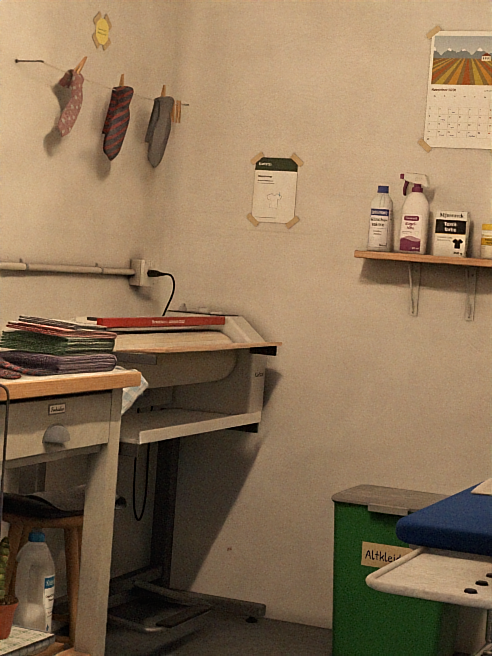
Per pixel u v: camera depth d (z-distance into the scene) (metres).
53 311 4.293
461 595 1.398
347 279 4.687
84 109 4.359
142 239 4.776
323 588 4.731
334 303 4.704
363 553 4.284
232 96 4.835
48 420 3.151
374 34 4.643
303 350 4.749
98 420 3.359
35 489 4.027
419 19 4.587
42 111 4.146
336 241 4.699
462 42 4.529
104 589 3.457
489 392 4.509
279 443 4.785
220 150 4.854
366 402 4.665
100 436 3.375
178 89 4.901
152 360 3.852
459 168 4.541
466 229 4.437
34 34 4.075
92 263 4.481
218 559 4.877
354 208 4.673
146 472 4.877
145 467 4.939
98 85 4.422
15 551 3.688
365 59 4.655
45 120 4.165
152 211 4.826
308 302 4.739
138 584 4.629
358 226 4.670
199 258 4.893
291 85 4.753
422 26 4.583
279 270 4.779
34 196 4.141
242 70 4.820
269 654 4.357
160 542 4.838
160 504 4.836
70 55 4.261
